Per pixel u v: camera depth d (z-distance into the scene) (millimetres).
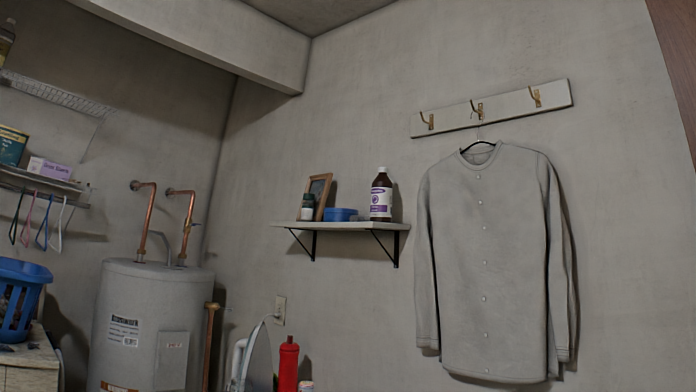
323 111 1768
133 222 1683
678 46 848
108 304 1175
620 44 1080
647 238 833
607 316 804
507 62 1289
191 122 2125
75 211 1473
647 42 1034
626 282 816
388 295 1172
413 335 1061
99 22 1830
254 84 2283
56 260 1324
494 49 1343
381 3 1794
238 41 1700
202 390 1224
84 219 1495
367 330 1156
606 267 858
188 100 2149
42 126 1464
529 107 1154
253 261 1631
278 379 1070
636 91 999
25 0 1524
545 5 1292
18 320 877
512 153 1081
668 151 888
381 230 1192
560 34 1213
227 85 2397
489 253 1006
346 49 1859
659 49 1005
